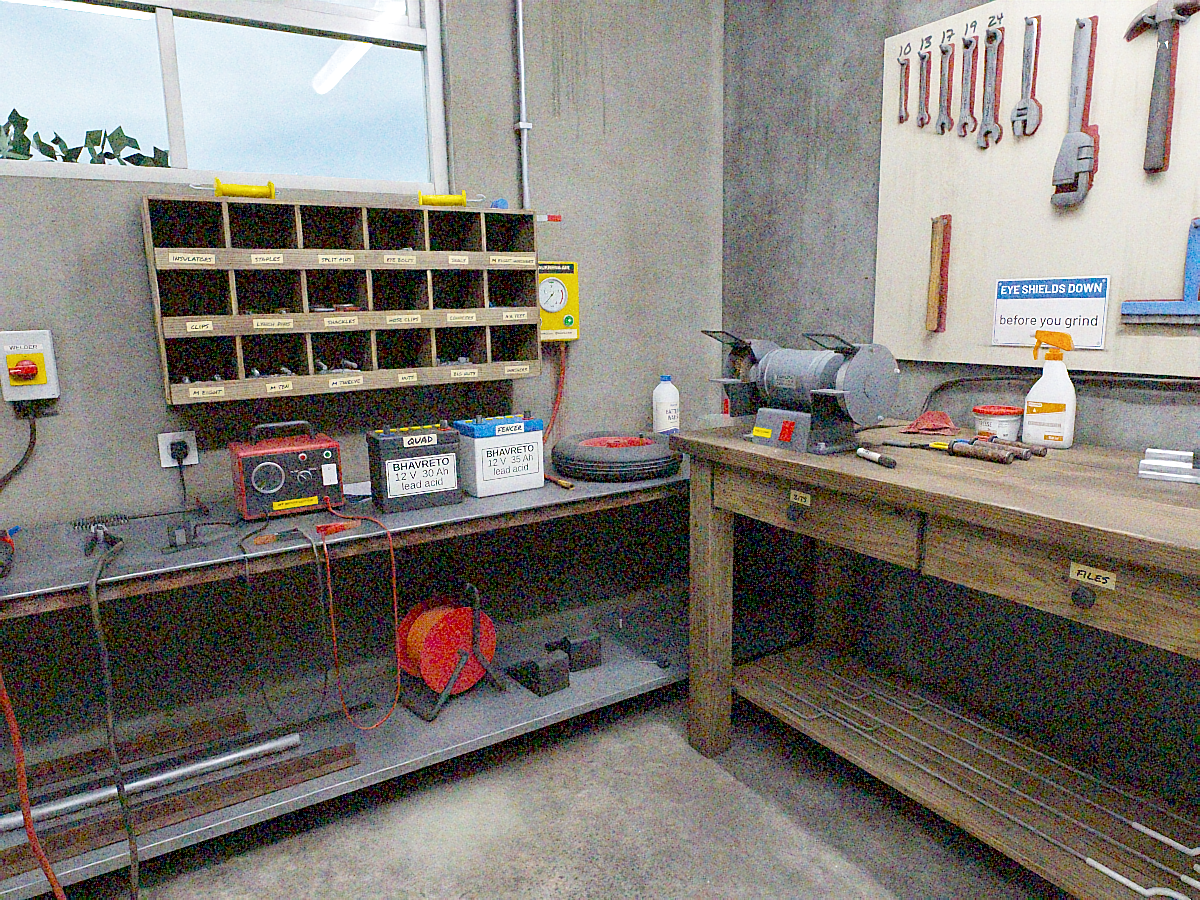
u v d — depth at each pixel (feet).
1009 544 4.233
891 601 7.435
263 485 5.753
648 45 8.011
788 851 5.694
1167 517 3.803
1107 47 5.226
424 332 6.717
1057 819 4.987
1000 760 5.651
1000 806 5.135
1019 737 5.938
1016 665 6.403
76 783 5.721
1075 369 5.671
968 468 5.030
